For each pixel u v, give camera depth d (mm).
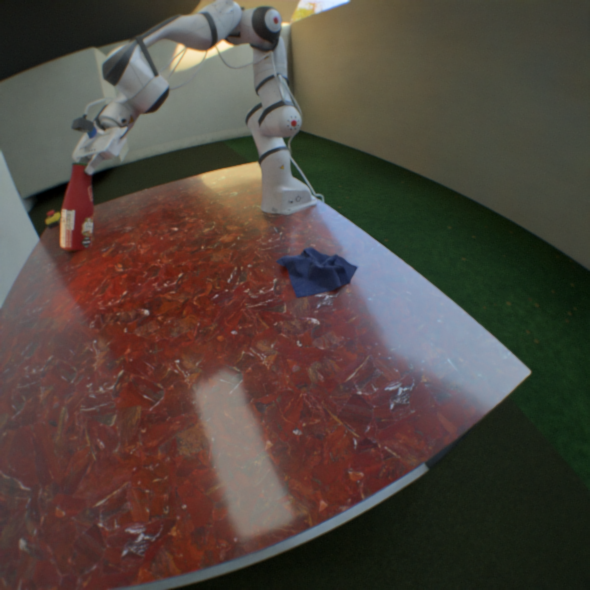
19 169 3735
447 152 3268
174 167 4865
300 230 958
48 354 576
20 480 335
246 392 508
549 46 1529
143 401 492
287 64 5964
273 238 925
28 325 658
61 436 419
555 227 2255
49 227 1194
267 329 626
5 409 445
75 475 366
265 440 436
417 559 761
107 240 1016
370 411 466
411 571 729
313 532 724
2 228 1168
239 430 451
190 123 5999
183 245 929
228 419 467
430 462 828
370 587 705
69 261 919
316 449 421
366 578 733
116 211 1251
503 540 737
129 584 247
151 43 492
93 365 555
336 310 661
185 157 5426
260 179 1397
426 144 3541
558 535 673
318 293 707
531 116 2060
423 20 2601
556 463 916
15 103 3070
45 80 3139
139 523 322
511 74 2033
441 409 453
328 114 5498
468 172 3085
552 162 2054
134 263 866
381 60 3585
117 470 384
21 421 430
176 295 730
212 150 5672
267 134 908
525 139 2232
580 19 1142
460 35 2300
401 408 465
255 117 887
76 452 399
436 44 2644
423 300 670
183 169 4667
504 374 489
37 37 3065
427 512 897
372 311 652
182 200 1257
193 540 311
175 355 578
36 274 872
